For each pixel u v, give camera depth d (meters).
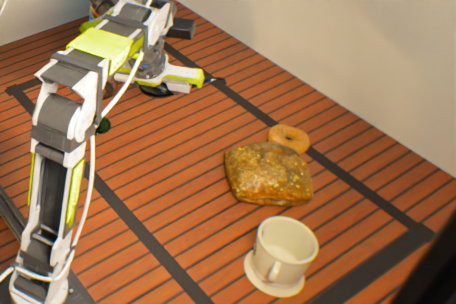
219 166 1.259
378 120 1.331
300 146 1.269
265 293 1.018
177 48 1.613
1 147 1.322
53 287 0.866
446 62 1.151
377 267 1.053
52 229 0.883
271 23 1.512
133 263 1.073
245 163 1.168
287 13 1.456
